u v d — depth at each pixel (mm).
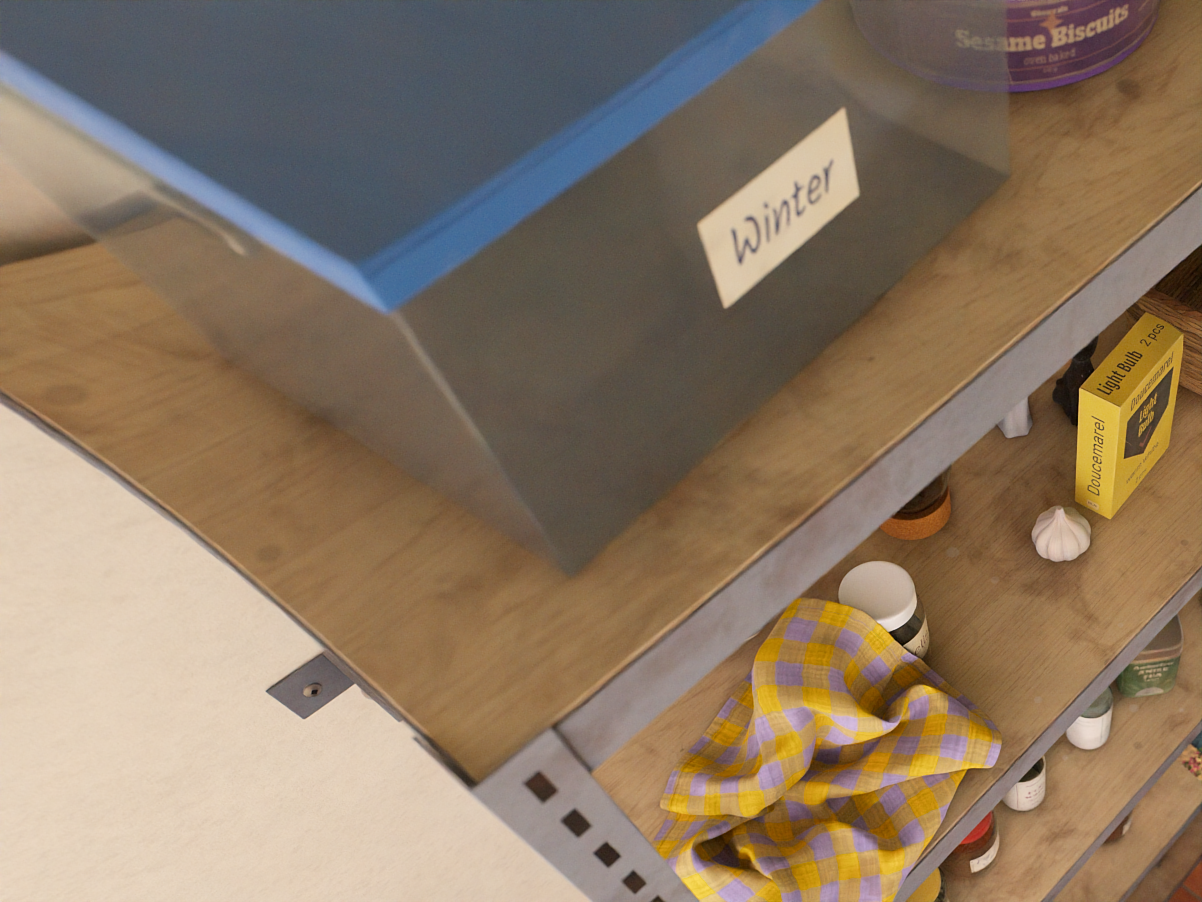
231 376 521
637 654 454
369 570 471
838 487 496
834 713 846
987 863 1320
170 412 510
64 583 643
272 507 486
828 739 897
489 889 1081
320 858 889
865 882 854
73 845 739
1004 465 1086
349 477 495
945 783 886
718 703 955
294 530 481
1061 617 1001
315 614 460
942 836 898
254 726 772
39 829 720
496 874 1075
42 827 720
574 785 464
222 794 787
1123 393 932
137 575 663
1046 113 624
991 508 1060
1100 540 1043
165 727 728
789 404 518
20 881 734
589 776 469
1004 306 550
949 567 1027
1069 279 560
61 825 726
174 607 687
